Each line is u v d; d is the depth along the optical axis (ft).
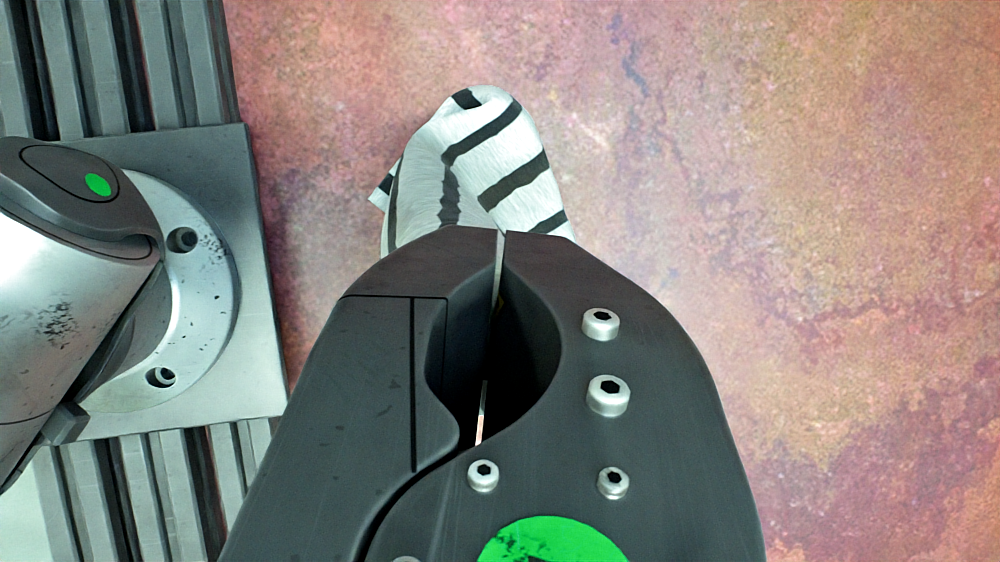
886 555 1.299
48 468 1.023
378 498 0.264
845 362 1.236
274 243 1.109
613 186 1.151
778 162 1.174
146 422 1.009
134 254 0.648
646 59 1.128
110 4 0.955
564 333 0.367
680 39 1.129
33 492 3.530
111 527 1.049
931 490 1.290
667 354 0.360
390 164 1.110
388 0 1.076
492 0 1.091
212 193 0.975
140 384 0.945
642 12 1.117
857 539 1.288
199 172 0.969
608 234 1.161
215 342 0.968
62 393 0.665
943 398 1.266
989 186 1.219
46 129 1.014
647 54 1.127
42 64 1.006
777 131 1.166
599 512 0.269
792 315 1.214
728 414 1.227
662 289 1.184
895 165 1.195
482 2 1.090
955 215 1.219
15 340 0.569
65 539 1.040
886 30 1.161
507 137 1.062
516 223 1.120
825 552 1.285
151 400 0.969
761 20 1.138
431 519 0.258
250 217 0.984
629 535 0.261
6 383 0.577
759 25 1.139
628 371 0.344
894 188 1.201
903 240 1.216
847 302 1.221
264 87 1.075
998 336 1.261
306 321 1.131
